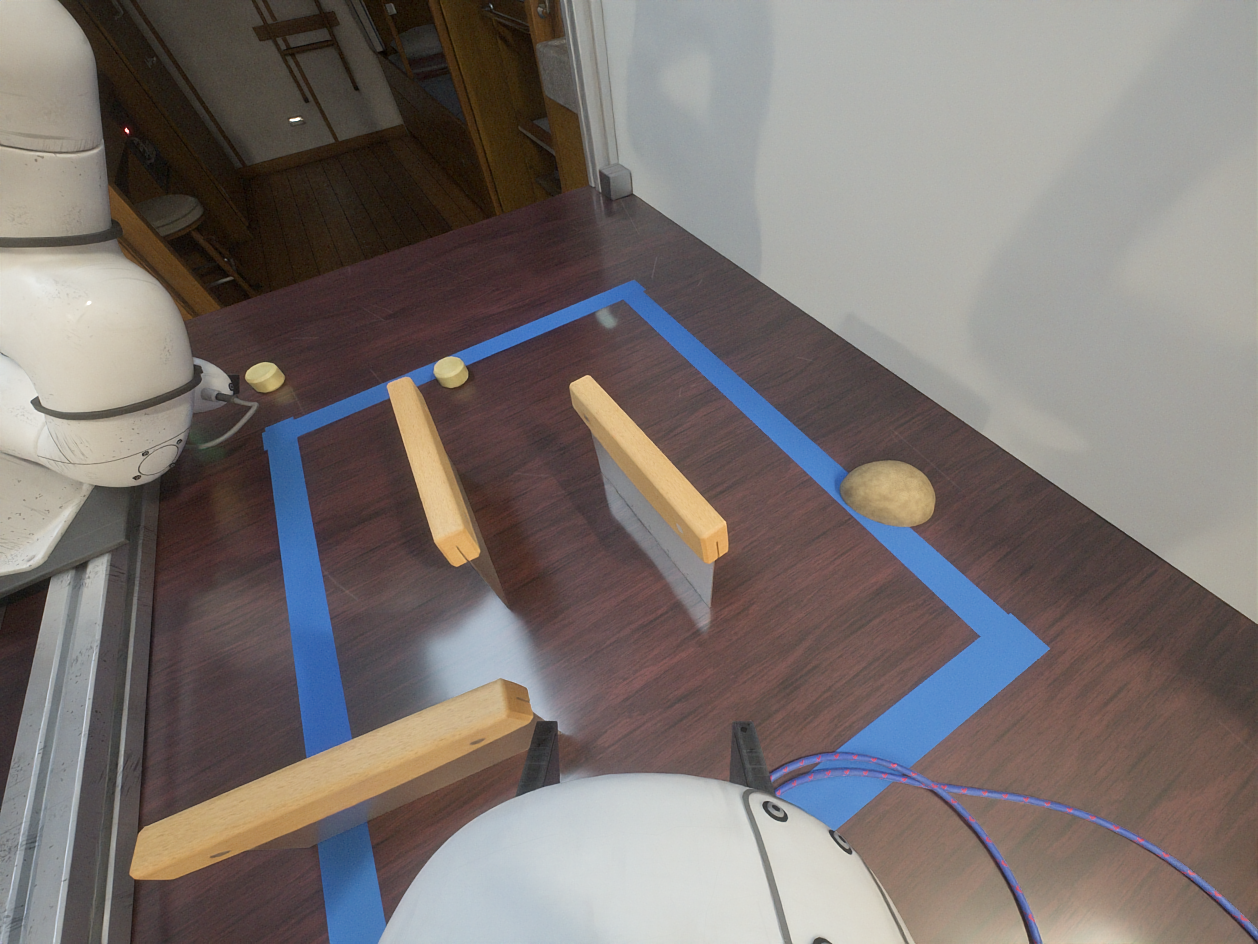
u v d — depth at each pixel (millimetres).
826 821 268
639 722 305
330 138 3363
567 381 505
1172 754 275
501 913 53
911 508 362
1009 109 301
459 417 485
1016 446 399
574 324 565
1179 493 316
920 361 442
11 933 236
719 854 57
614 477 397
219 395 418
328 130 3330
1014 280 343
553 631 345
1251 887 240
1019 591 337
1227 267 253
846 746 289
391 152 3388
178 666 351
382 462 456
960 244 364
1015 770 276
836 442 429
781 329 530
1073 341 329
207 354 585
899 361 463
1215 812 258
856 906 57
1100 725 286
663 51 551
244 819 193
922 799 271
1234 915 233
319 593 377
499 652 339
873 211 414
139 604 370
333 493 438
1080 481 367
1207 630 313
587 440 453
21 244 245
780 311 550
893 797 272
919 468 406
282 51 2900
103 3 2182
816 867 60
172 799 299
